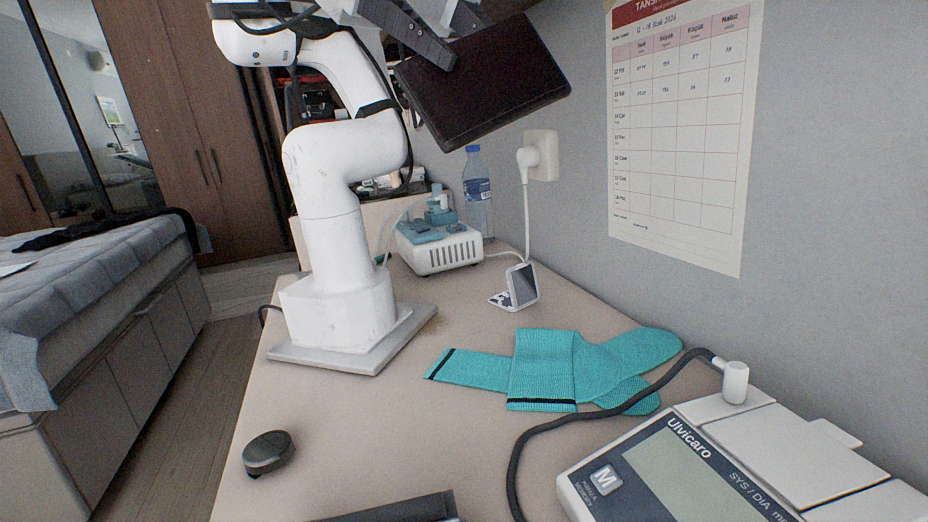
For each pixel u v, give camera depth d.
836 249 0.334
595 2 0.539
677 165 0.467
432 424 0.426
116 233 1.925
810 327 0.366
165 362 1.932
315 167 0.505
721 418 0.314
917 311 0.294
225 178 3.819
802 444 0.282
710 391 0.422
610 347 0.509
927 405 0.300
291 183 0.524
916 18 0.264
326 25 0.586
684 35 0.424
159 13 3.343
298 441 0.427
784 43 0.338
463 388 0.475
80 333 1.357
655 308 0.553
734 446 0.287
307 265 1.276
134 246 1.806
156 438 1.731
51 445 1.175
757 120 0.372
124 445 1.499
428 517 0.278
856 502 0.240
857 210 0.315
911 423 0.311
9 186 3.396
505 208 0.973
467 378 0.486
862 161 0.306
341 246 0.544
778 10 0.338
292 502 0.358
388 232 1.317
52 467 1.175
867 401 0.336
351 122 0.545
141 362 1.730
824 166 0.330
